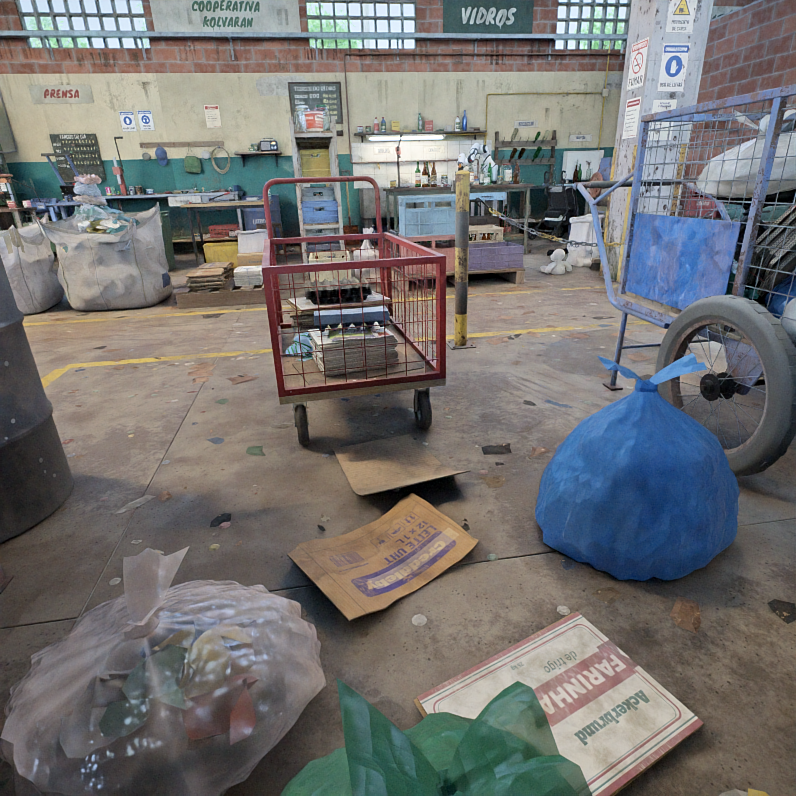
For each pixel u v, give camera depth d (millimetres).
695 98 4345
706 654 1081
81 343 3442
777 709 966
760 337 1442
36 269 4321
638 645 1107
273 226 7240
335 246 5426
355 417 2225
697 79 4290
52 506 1614
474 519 1534
